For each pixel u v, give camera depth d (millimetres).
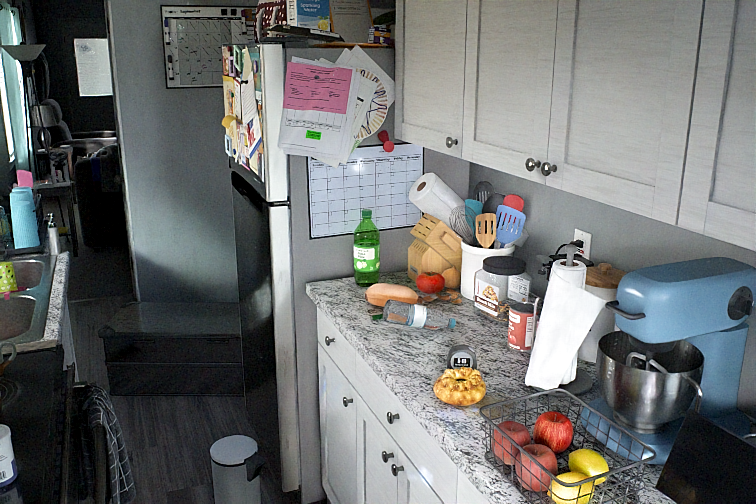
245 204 2473
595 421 1347
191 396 3323
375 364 1689
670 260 1589
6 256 2494
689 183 1108
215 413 3170
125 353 3256
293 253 2202
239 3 3562
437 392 1485
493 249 2015
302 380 2345
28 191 2642
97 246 5541
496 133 1657
